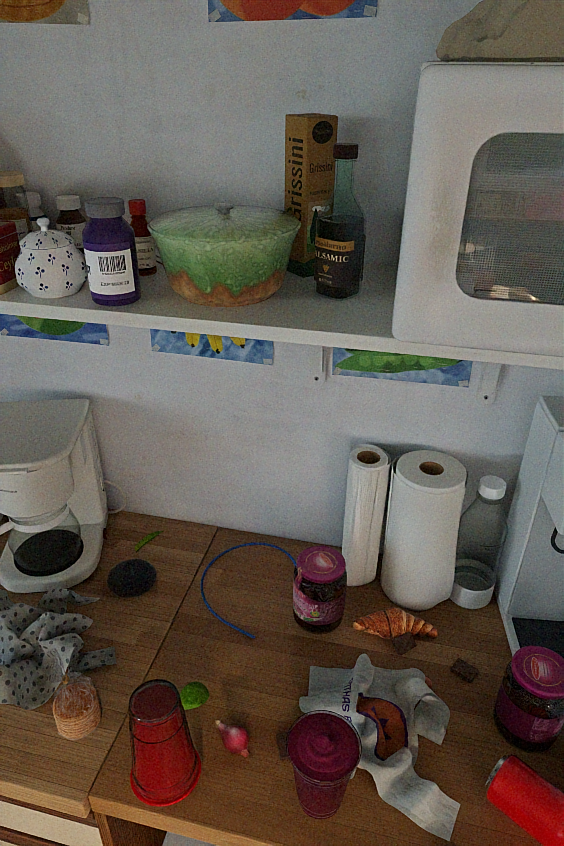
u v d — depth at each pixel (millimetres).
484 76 525
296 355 1097
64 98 968
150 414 1241
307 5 828
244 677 1021
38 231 820
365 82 859
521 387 1027
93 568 1204
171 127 952
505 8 582
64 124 989
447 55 636
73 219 992
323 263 817
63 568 1171
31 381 1272
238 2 845
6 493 1051
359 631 1103
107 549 1284
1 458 1038
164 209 1020
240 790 863
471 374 1037
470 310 639
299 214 879
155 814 836
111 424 1279
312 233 890
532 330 626
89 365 1216
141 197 1019
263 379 1138
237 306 813
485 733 937
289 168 868
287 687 1005
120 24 896
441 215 595
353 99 873
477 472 1129
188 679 1017
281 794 859
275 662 1046
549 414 938
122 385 1222
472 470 1129
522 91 524
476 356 709
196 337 1125
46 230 821
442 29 808
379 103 868
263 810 840
